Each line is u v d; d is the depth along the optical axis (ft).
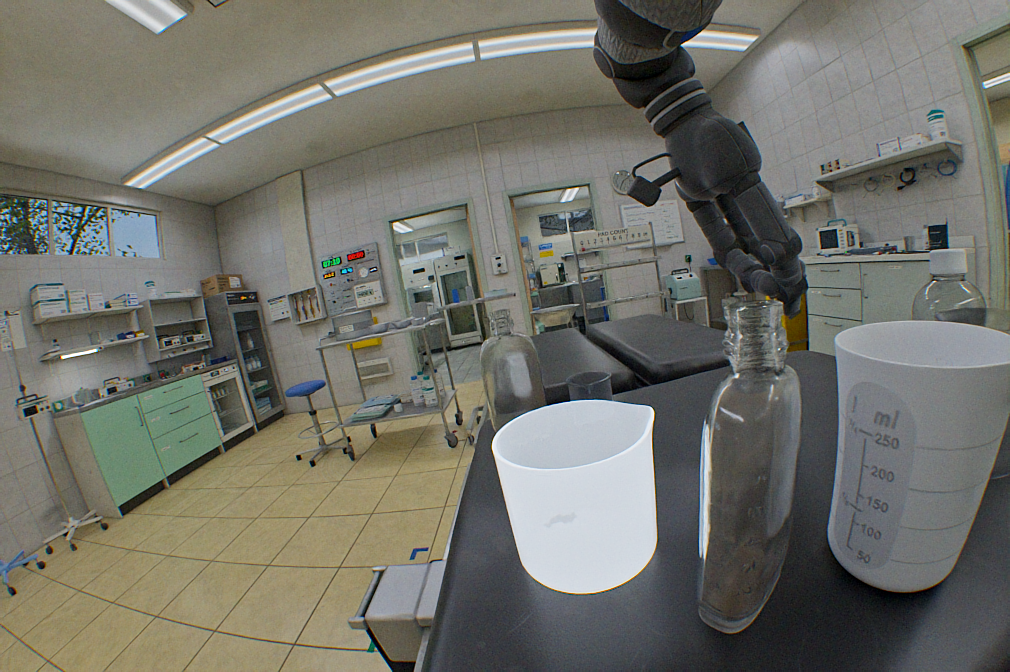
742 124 0.855
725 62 8.941
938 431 0.243
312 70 6.531
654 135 12.208
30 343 4.119
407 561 4.189
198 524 5.101
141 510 5.502
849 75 5.365
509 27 6.877
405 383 13.297
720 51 8.318
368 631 0.682
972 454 0.221
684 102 0.802
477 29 6.753
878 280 4.973
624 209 12.583
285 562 4.165
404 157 11.944
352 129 10.055
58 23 1.776
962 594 0.232
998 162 2.968
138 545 4.173
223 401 10.697
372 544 4.603
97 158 5.261
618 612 0.446
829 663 0.259
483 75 8.860
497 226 12.543
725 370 1.400
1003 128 6.342
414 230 24.038
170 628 2.569
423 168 12.057
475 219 12.427
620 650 0.379
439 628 0.464
